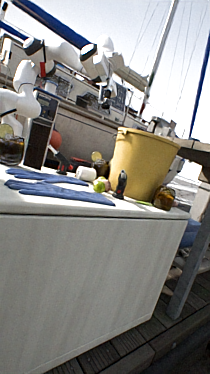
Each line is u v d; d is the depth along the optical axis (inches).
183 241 48.51
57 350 23.96
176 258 41.99
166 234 31.12
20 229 16.35
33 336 20.90
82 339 26.36
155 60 214.27
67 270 20.91
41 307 20.33
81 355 27.19
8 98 43.48
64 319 23.00
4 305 17.65
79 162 93.04
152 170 30.44
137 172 30.42
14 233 16.14
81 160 93.96
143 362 29.44
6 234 15.77
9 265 16.75
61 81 129.40
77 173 34.20
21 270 17.59
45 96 90.08
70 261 20.77
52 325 22.11
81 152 135.95
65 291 21.69
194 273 37.85
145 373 30.03
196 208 99.82
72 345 25.45
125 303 30.17
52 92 92.35
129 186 31.13
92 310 25.71
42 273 19.08
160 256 32.18
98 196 24.66
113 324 29.96
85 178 33.37
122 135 31.31
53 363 24.26
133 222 25.14
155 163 30.16
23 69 46.41
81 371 25.27
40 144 30.64
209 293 52.92
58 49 43.76
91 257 22.50
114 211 22.47
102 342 29.66
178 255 43.87
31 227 16.89
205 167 68.25
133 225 25.33
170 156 31.01
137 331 33.90
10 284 17.36
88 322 25.99
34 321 20.34
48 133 30.39
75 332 24.99
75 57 45.25
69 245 20.03
